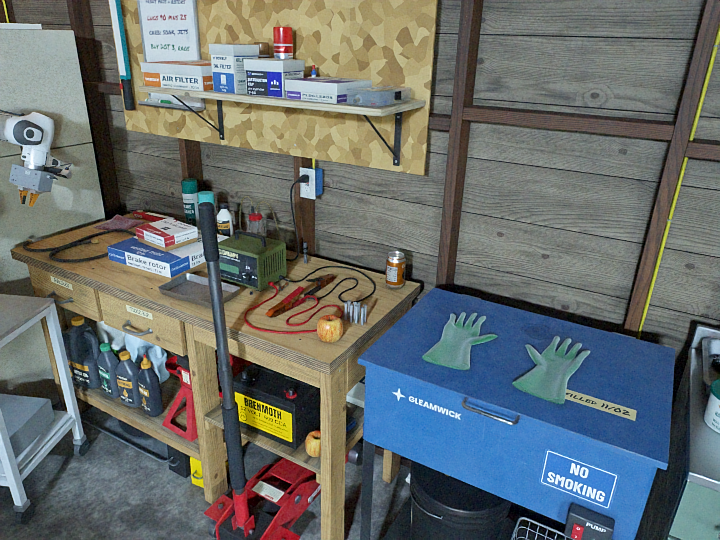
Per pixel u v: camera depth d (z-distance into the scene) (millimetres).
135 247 1960
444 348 1390
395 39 1669
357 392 2000
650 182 1536
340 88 1529
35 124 1911
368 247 2103
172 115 2260
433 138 1820
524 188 1722
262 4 1865
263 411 1766
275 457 2304
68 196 2370
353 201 2067
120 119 2584
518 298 1858
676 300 1605
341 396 1598
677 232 1543
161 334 1827
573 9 1490
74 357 2265
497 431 1229
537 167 1680
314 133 1934
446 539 1523
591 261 1692
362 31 1714
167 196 2598
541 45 1560
